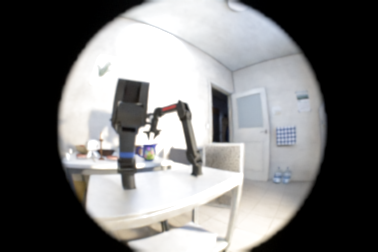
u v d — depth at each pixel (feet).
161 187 1.492
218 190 1.572
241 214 3.632
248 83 8.740
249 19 3.967
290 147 6.100
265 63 7.485
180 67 5.979
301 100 5.542
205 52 7.545
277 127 6.767
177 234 1.949
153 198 1.142
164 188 1.465
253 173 7.437
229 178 1.878
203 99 6.981
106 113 3.569
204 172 2.341
